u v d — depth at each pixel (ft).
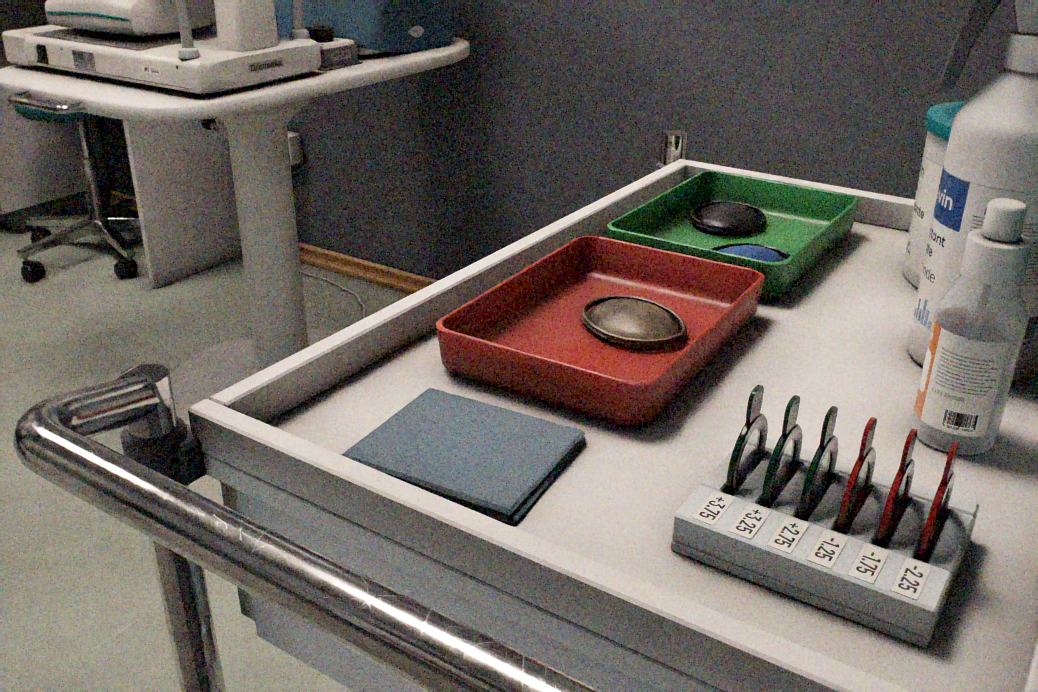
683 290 1.954
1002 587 1.176
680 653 1.035
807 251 2.012
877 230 2.361
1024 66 1.464
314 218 9.213
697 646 1.018
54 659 4.686
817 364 1.711
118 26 5.173
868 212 2.390
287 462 1.316
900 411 1.564
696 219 2.315
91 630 4.872
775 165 6.470
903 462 1.147
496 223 7.994
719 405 1.577
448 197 8.180
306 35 5.373
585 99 7.094
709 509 1.218
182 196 8.848
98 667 4.644
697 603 1.042
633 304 1.809
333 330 7.861
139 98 4.888
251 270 6.574
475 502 1.298
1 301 8.579
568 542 1.252
